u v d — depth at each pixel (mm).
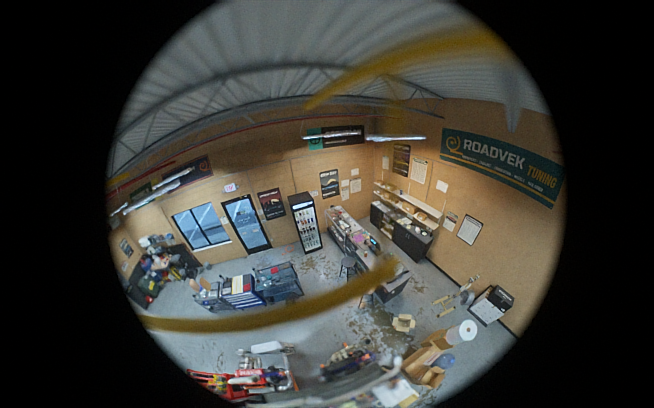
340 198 4765
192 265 2984
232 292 2075
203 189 2731
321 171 4074
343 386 623
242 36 362
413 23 331
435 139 2463
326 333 2092
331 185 4409
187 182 2416
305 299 672
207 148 2431
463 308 1829
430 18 232
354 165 4464
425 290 2642
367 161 4612
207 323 403
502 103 868
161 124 791
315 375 1218
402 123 3127
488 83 642
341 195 4732
